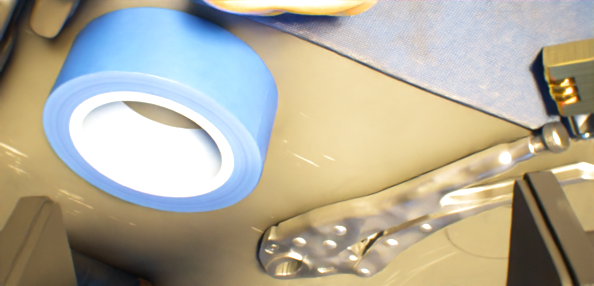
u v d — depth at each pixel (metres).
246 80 0.436
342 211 0.529
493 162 0.464
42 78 0.496
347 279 0.620
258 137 0.438
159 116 0.506
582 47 0.398
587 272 0.132
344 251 0.561
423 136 0.480
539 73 0.425
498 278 0.586
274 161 0.522
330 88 0.462
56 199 0.602
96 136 0.475
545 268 0.143
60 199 0.601
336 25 0.423
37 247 0.152
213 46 0.429
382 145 0.492
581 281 0.130
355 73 0.449
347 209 0.528
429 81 0.443
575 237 0.141
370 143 0.493
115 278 0.647
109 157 0.481
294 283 0.638
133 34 0.424
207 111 0.421
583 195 0.497
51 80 0.496
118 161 0.485
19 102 0.519
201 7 0.430
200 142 0.500
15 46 0.477
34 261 0.150
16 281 0.141
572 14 0.391
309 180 0.531
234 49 0.437
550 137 0.441
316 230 0.543
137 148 0.496
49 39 0.468
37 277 0.151
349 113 0.475
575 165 0.468
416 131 0.478
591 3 0.384
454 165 0.482
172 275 0.661
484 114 0.457
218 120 0.425
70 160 0.476
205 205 0.489
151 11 0.433
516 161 0.459
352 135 0.490
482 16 0.402
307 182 0.533
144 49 0.417
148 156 0.496
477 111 0.456
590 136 0.441
